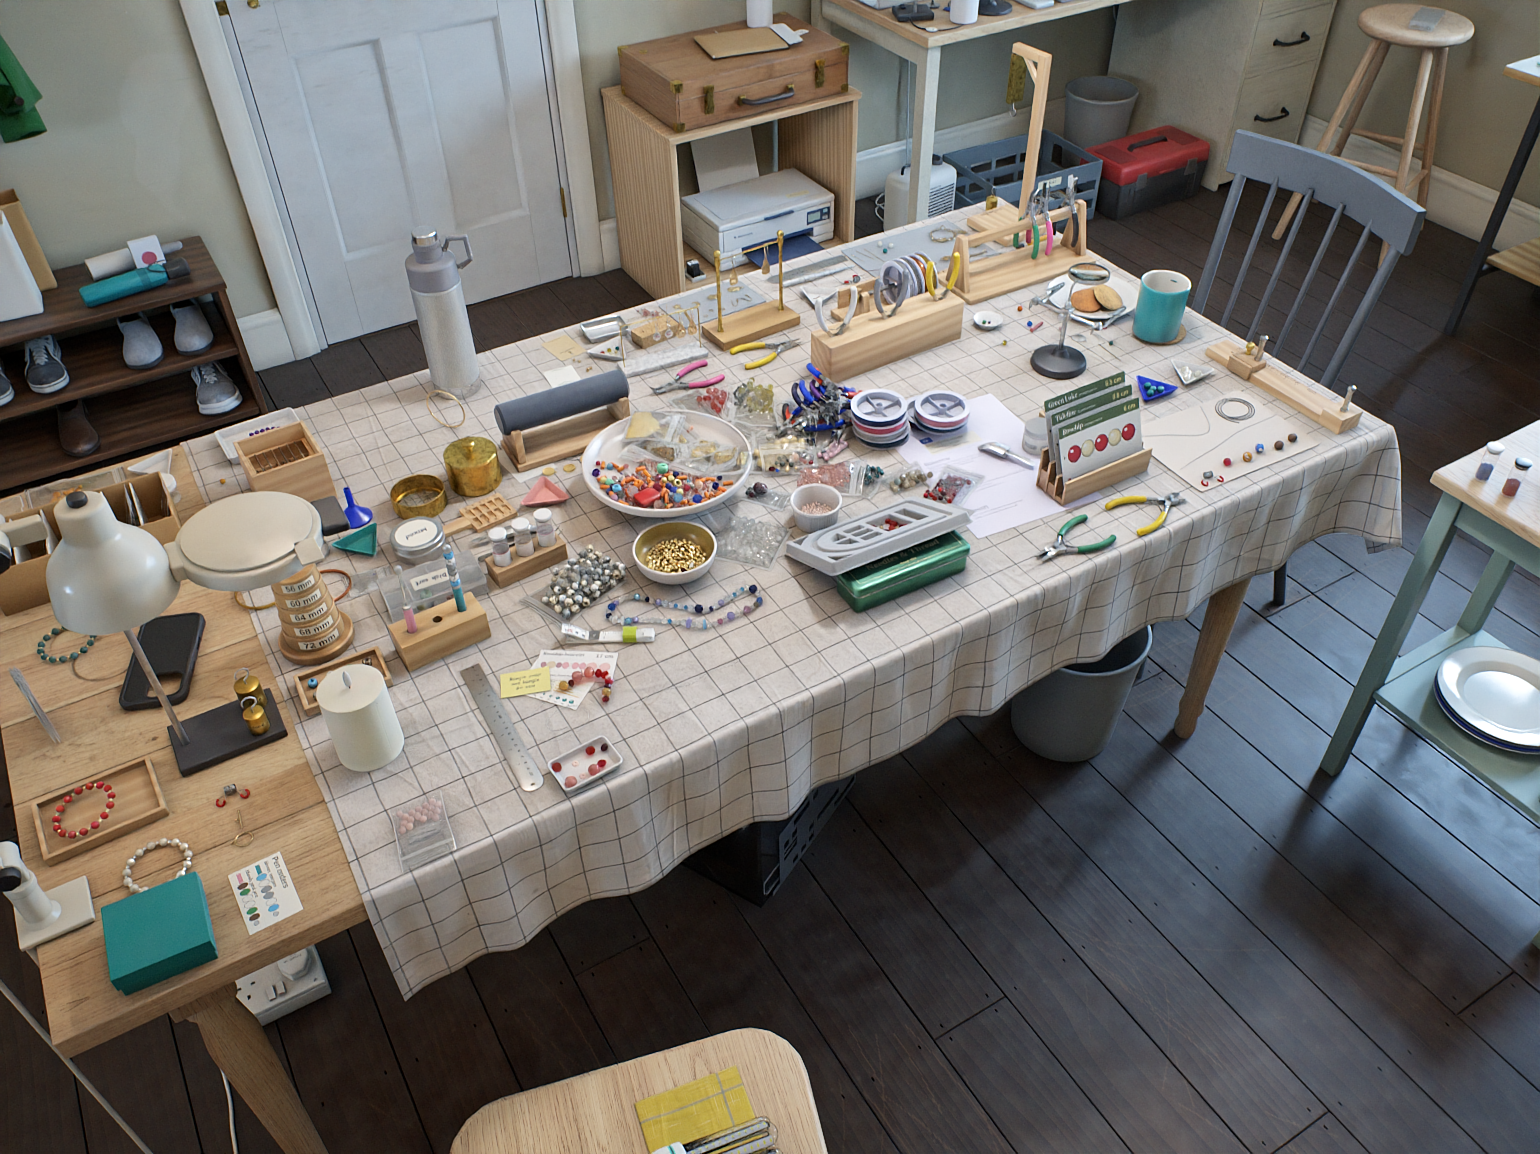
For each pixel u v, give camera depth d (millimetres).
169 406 3179
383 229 3400
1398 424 3143
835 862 2171
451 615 1510
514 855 1337
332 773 1381
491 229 3554
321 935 1254
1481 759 2019
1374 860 2158
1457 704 2059
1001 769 2323
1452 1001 1957
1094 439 1715
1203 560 1760
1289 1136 1803
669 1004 1973
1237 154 2316
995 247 2302
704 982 2001
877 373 1983
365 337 3540
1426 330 3484
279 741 1420
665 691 1468
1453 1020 1933
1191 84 4097
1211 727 2392
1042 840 2200
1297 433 1838
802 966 2020
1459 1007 1950
